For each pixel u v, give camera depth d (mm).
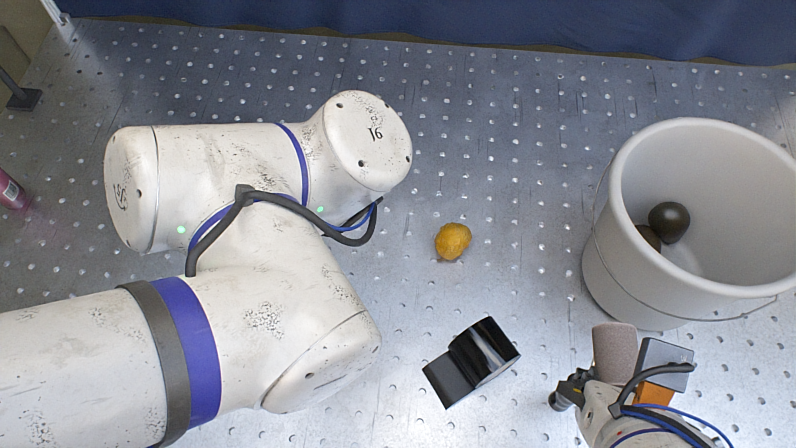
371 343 378
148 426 302
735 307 987
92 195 1125
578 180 1122
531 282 1017
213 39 1334
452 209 1094
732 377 928
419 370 943
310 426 902
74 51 1323
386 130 501
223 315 332
